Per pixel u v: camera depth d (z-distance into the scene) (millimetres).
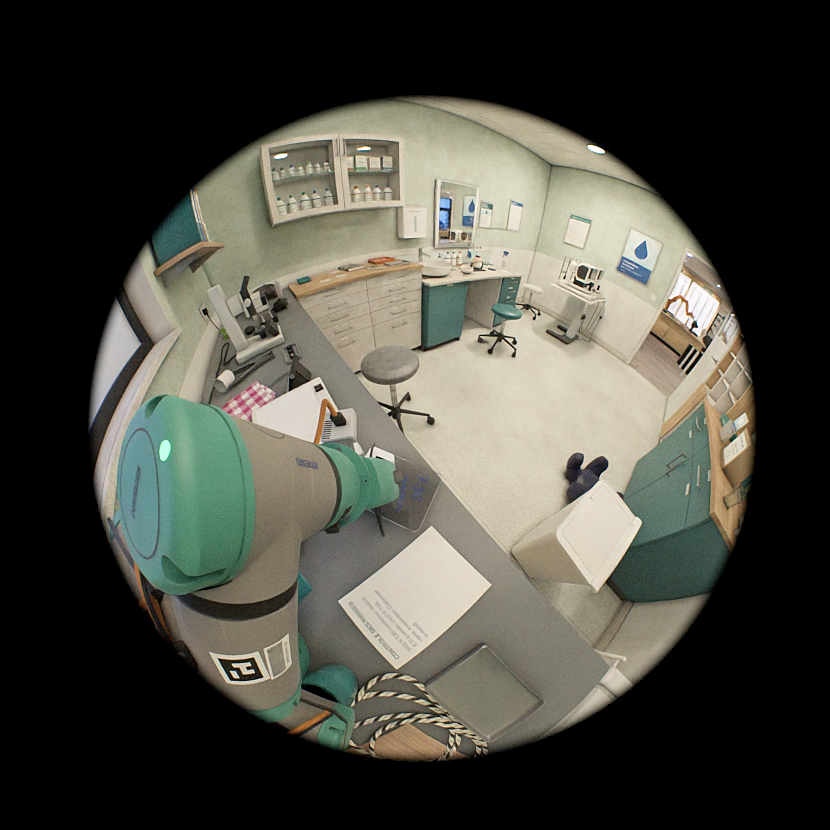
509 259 2513
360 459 174
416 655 223
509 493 1293
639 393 1981
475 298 2490
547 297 2974
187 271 566
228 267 938
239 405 526
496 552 326
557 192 1656
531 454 1467
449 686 186
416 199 1341
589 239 1829
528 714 126
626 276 1731
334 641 228
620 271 1756
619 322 2184
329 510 104
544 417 1685
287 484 67
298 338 760
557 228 2082
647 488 887
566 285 1953
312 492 85
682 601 358
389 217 1378
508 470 1393
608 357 2435
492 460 1441
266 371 632
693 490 471
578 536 612
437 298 1742
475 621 256
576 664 179
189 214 250
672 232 793
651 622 445
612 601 787
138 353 311
